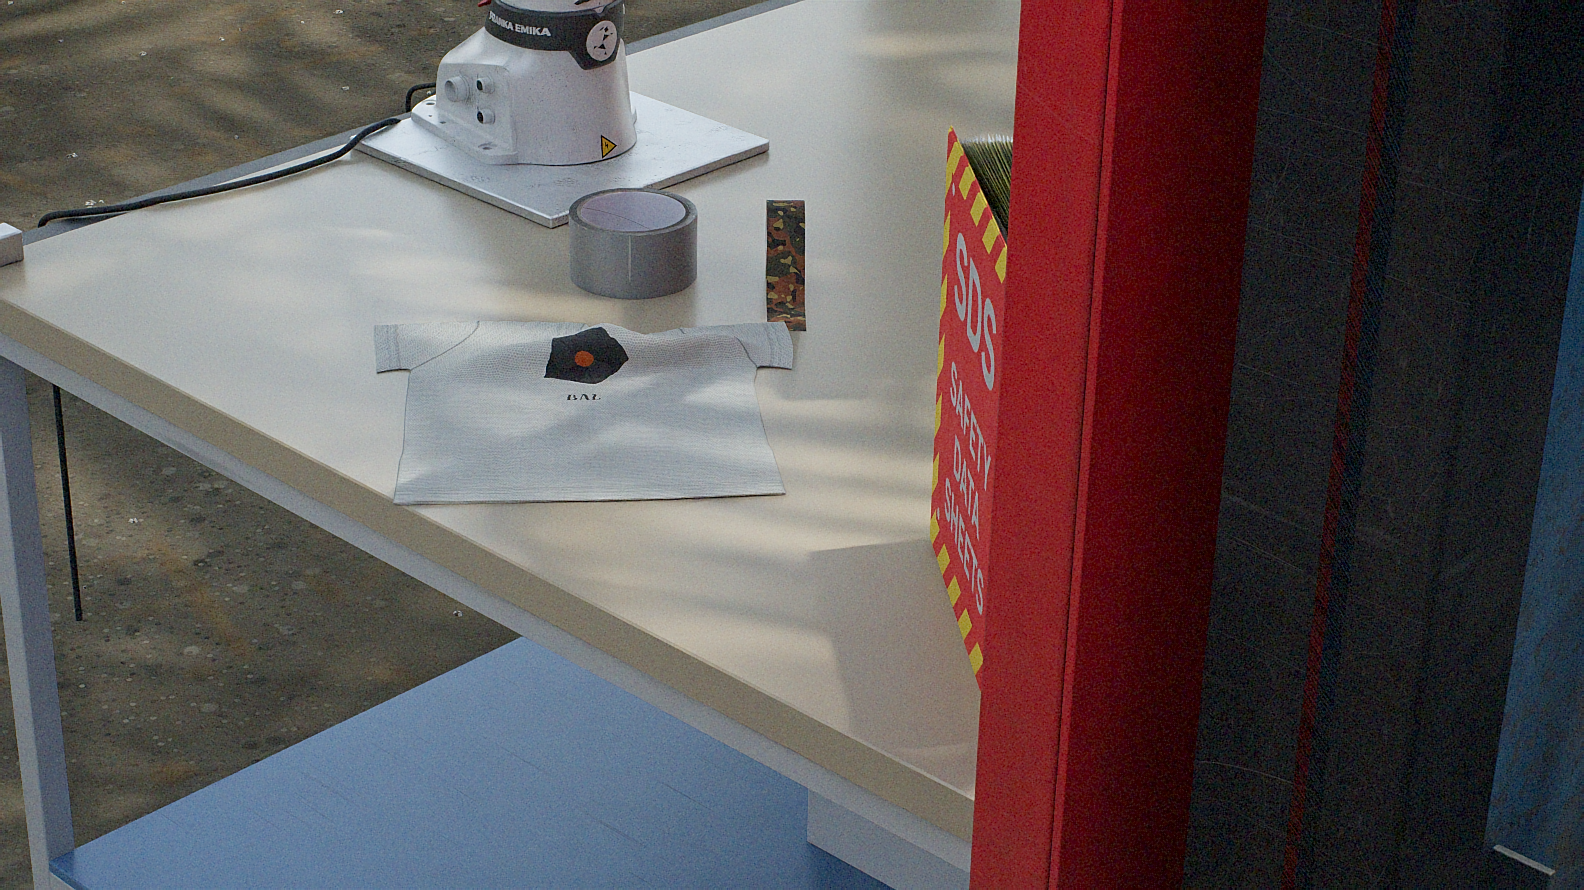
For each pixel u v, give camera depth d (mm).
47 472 3915
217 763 3291
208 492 3873
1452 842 1178
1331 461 1104
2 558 2592
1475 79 1008
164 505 3838
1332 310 1082
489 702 2987
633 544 2068
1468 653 1130
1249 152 1182
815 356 2355
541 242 2554
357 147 2741
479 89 2689
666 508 2118
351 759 2887
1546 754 1311
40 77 5300
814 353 2360
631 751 2911
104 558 3707
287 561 3710
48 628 2632
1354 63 1041
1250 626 1158
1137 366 1172
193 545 3743
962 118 2852
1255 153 1085
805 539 2080
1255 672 1164
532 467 2165
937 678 1914
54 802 2704
